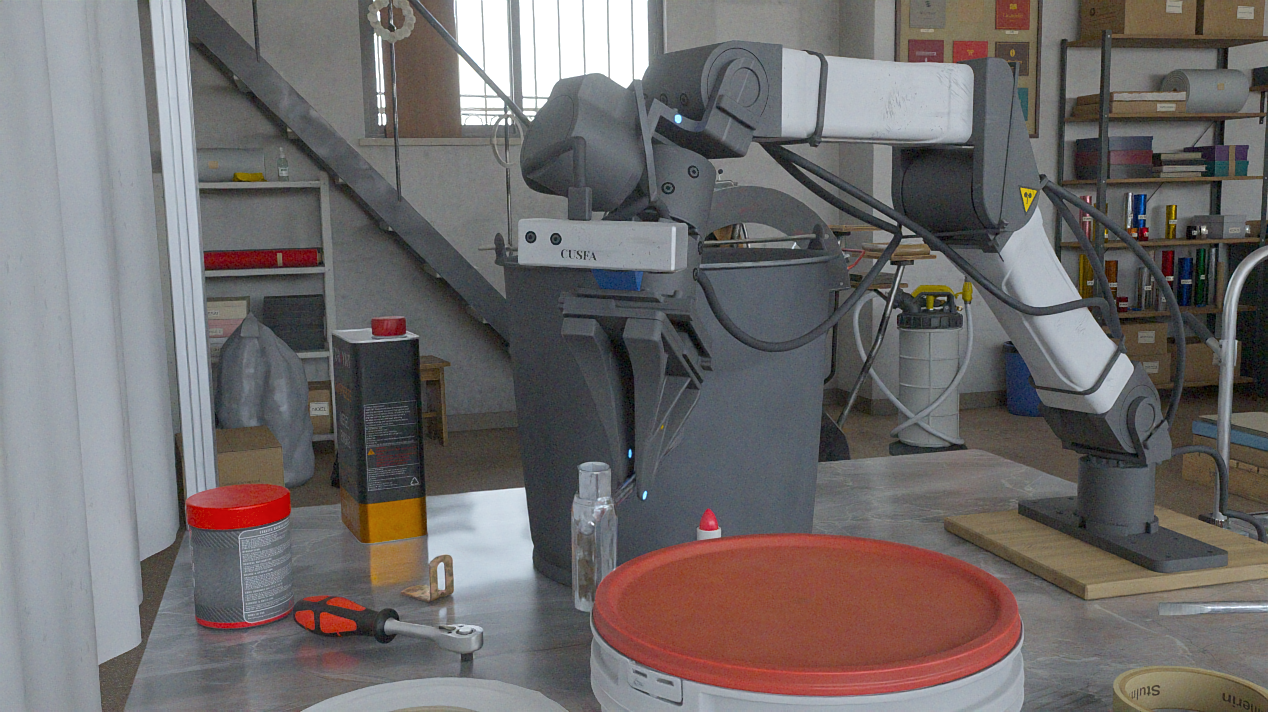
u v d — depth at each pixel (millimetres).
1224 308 2957
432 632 836
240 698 776
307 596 973
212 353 5285
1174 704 732
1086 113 6093
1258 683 769
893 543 593
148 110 5397
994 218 855
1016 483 1298
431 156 5765
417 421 1122
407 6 5007
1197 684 726
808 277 950
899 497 1248
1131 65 6315
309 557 1080
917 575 557
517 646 854
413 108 5737
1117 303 6162
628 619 506
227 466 4232
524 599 954
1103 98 5872
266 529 899
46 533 680
